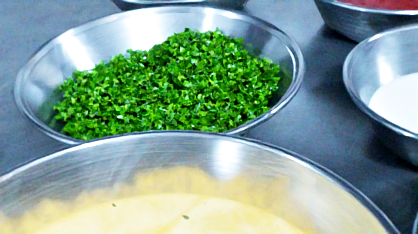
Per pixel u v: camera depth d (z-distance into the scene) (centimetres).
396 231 28.3
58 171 35.3
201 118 45.7
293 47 51.1
